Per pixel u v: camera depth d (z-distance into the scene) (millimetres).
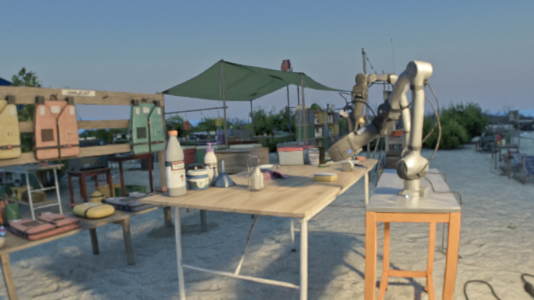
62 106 2479
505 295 1601
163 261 2594
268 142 14236
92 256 2666
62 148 2447
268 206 1166
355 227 3273
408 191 1152
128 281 2197
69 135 2499
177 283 2185
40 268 2329
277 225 3531
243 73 8126
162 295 2002
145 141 3287
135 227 3600
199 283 2187
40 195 3950
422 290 1850
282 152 6892
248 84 9011
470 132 12862
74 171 4216
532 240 2306
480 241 2490
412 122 1129
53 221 2010
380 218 1037
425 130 12959
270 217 3872
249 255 2697
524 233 2491
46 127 2317
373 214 1044
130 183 7027
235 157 3983
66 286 2052
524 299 1510
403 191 1169
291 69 12178
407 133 1624
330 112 9071
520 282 1704
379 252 2554
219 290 2078
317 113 8510
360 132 1309
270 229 3400
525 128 33495
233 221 3769
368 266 1061
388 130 1295
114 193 5300
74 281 2143
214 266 2485
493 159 7618
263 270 2380
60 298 1869
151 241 3108
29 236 1783
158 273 2352
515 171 5435
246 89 9340
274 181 1710
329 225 3411
